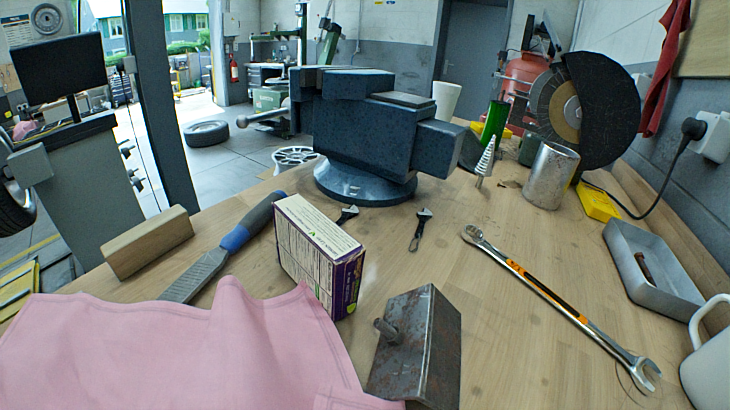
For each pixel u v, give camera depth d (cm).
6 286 79.7
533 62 190.8
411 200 35.7
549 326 18.5
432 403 12.0
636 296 18.8
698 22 22.2
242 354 12.5
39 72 61.8
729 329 8.2
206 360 11.9
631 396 11.4
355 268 16.8
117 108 554.5
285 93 282.6
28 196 85.6
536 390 13.9
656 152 39.4
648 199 36.0
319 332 18.3
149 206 177.0
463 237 28.7
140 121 406.0
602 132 32.6
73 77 76.8
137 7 65.9
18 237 122.7
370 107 29.8
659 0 37.1
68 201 90.7
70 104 79.2
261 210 27.4
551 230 31.3
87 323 14.7
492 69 287.5
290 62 408.1
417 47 306.2
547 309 20.1
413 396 11.9
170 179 110.9
